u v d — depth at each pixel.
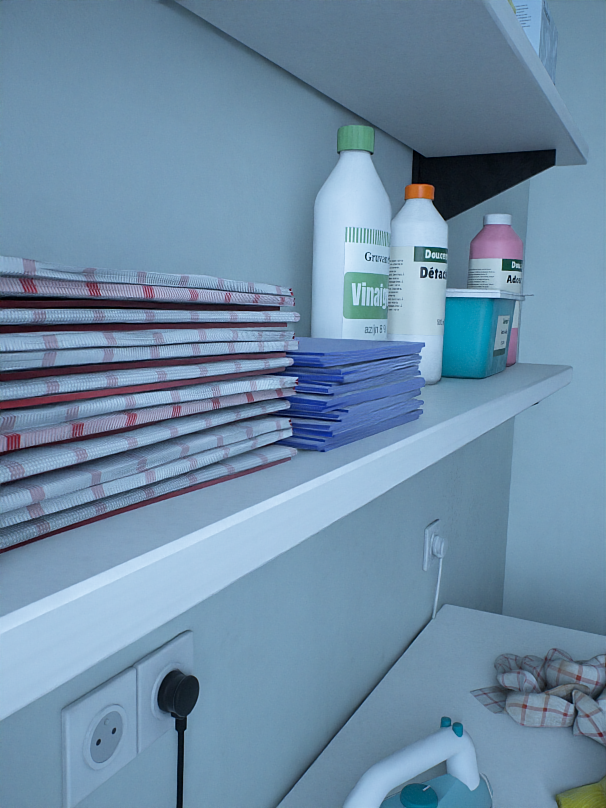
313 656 1.017
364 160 0.713
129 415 0.302
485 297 0.942
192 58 0.669
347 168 0.707
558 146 1.102
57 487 0.264
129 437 0.303
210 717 0.790
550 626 1.469
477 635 1.420
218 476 0.366
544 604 2.190
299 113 0.855
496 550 2.091
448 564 1.628
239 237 0.763
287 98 0.828
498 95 0.850
